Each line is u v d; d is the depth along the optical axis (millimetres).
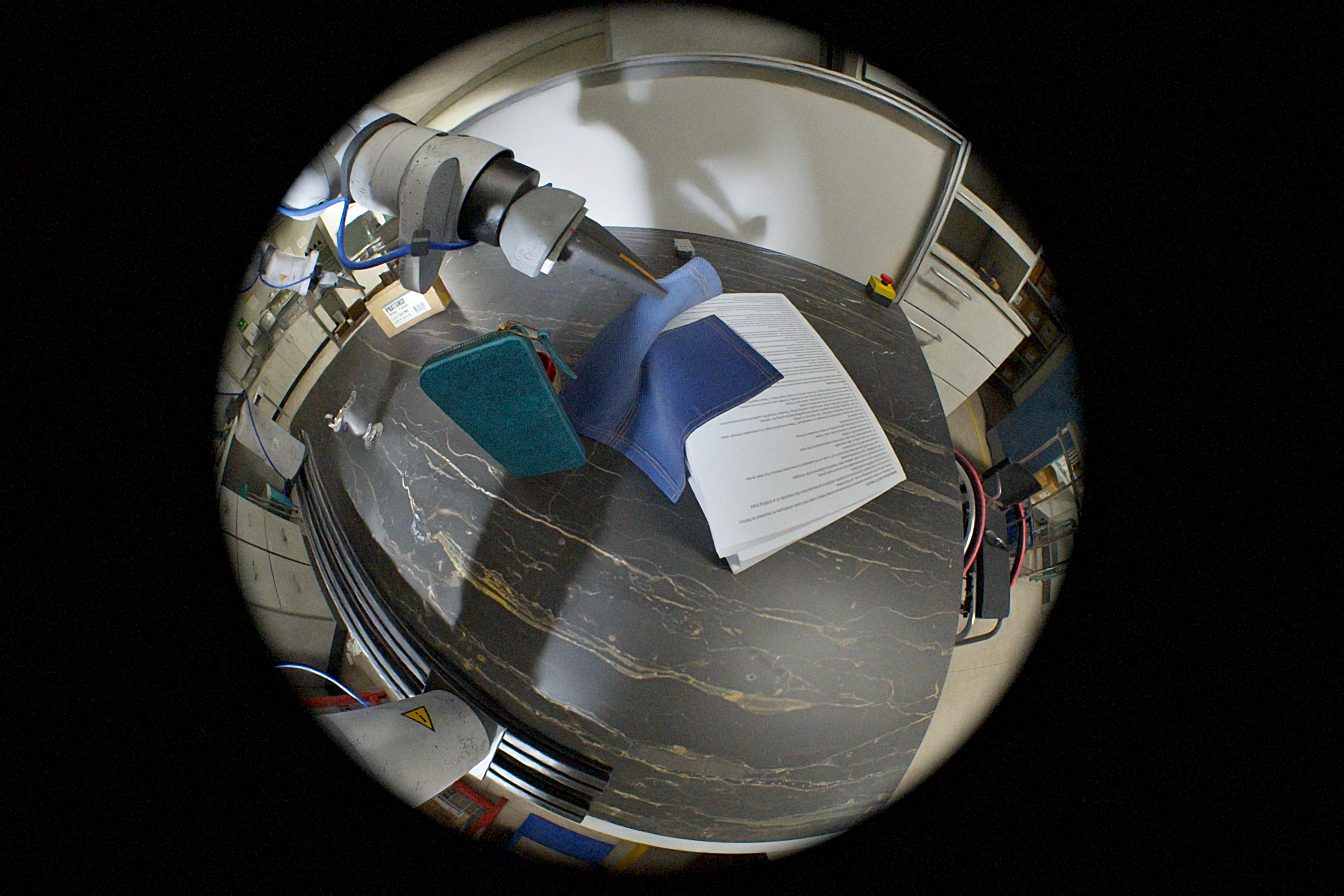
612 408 288
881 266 484
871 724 120
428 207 66
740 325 284
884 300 486
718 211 591
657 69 243
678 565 247
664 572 244
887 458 194
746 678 184
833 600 213
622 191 621
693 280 188
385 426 352
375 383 421
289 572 427
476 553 252
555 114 394
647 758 141
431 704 108
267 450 177
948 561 202
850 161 300
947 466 273
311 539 204
